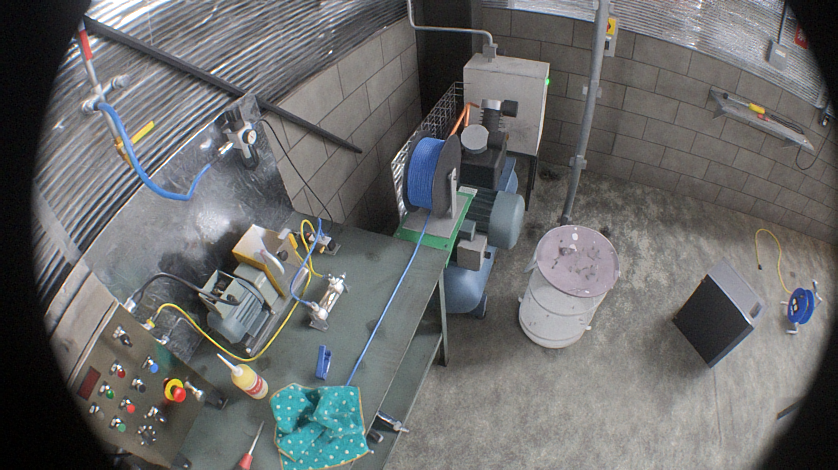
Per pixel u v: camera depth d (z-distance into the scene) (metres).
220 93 0.953
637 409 1.448
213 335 0.960
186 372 0.679
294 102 1.315
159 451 0.553
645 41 1.880
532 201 2.527
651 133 2.304
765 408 1.220
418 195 1.109
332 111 1.577
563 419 1.477
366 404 0.831
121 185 0.678
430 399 1.606
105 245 0.583
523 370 1.685
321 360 0.879
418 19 2.100
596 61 1.429
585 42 2.066
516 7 2.071
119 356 0.481
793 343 1.442
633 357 1.657
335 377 0.884
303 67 1.302
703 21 1.586
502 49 1.864
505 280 2.079
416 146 1.105
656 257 2.109
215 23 0.831
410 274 1.119
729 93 1.807
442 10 2.095
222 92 0.959
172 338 0.822
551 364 1.693
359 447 0.737
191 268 0.885
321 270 1.141
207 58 0.855
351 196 1.926
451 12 2.087
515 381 1.646
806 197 1.886
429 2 2.080
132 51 0.594
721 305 1.379
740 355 1.514
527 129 2.036
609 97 2.265
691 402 1.402
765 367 1.404
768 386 1.310
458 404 1.582
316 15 1.264
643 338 1.726
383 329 0.988
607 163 2.629
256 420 0.779
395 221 2.450
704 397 1.401
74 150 0.506
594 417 1.460
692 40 1.714
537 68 1.887
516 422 1.494
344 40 1.499
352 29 1.528
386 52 1.889
